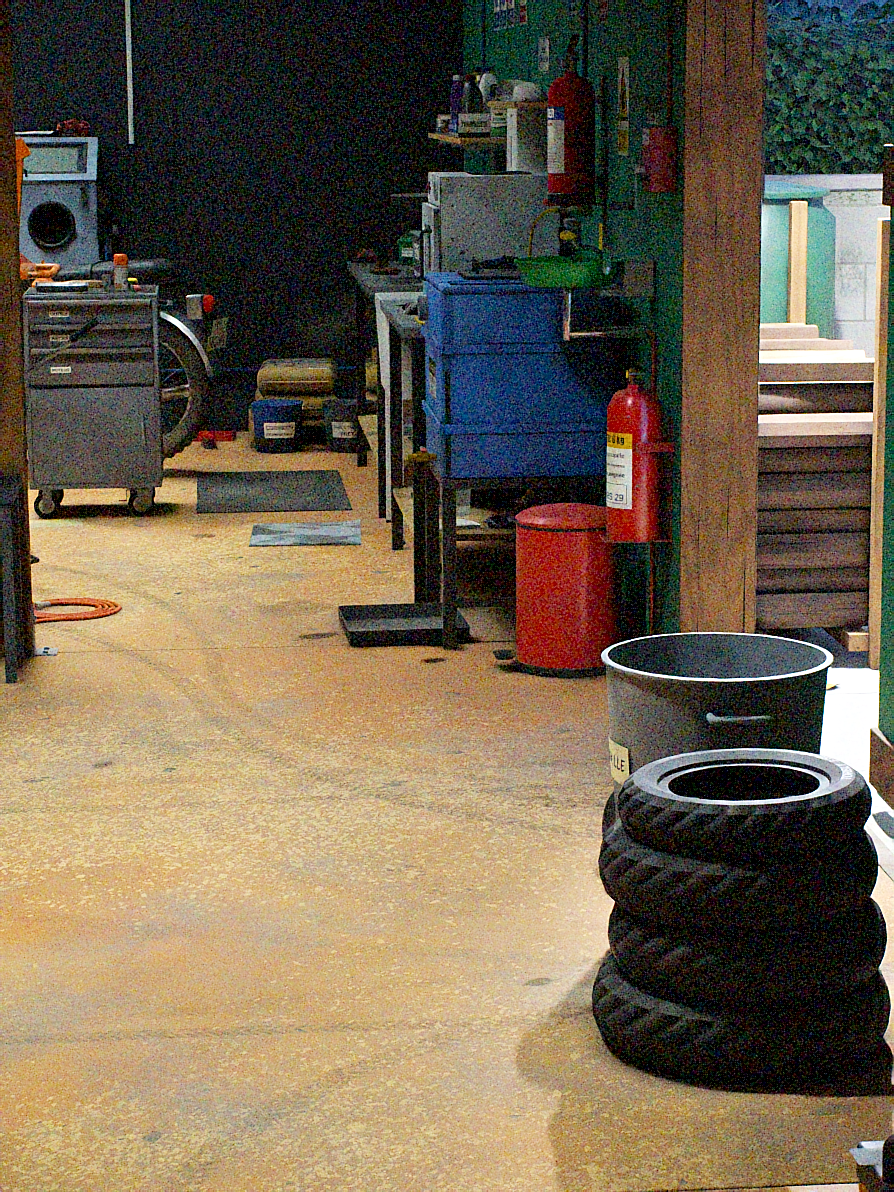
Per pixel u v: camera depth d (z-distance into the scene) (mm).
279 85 12483
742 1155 4079
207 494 10752
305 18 12437
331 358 12740
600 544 7346
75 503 10573
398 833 5856
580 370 7655
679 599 7044
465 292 7589
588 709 7012
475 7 11914
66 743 6684
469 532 8461
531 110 9345
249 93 12477
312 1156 4086
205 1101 4306
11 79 7432
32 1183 3992
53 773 6391
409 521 8684
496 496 8999
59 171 11911
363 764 6456
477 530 8498
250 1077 4415
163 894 5423
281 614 8309
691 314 6897
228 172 12535
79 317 10013
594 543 7336
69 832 5881
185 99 12456
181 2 12373
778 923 4326
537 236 8853
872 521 7403
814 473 7468
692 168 6828
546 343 7625
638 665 5196
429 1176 4008
